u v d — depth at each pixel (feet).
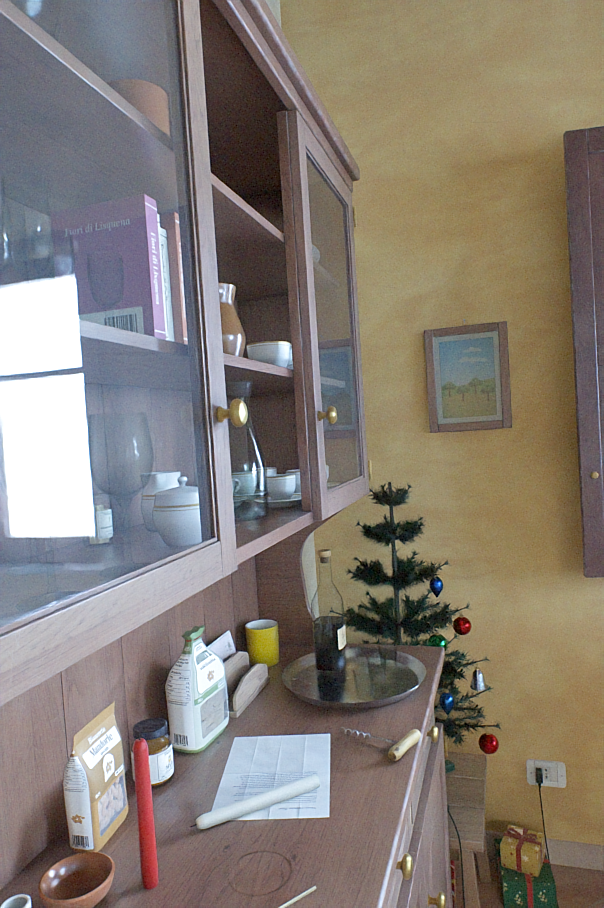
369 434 7.146
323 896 2.512
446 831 5.081
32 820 2.862
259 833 2.934
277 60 3.449
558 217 6.436
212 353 2.486
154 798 3.276
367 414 7.140
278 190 5.293
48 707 2.997
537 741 6.789
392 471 7.092
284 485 4.149
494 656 6.873
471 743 7.001
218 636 4.777
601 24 6.222
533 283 6.542
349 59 6.975
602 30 6.223
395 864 2.752
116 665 3.528
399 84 6.831
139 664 3.746
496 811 6.961
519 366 6.629
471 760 6.503
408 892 3.344
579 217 5.882
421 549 7.044
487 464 6.781
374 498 5.984
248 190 5.262
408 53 6.784
